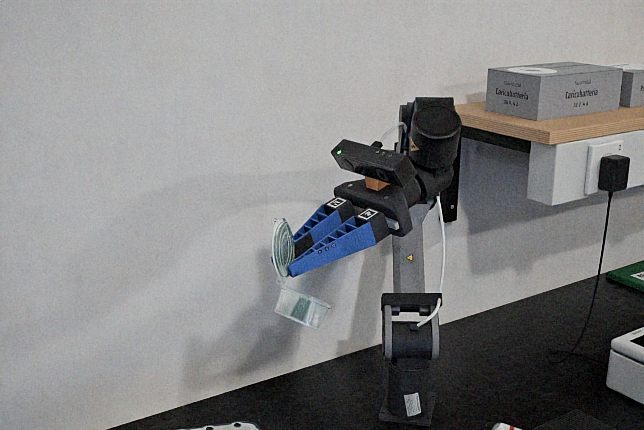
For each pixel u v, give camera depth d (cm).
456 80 151.3
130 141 117.8
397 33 140.7
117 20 112.3
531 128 131.5
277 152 132.7
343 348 151.8
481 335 157.7
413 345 124.3
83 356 122.0
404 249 132.0
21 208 111.2
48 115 110.1
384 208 95.9
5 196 109.5
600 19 170.4
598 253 190.8
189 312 130.7
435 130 96.5
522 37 158.4
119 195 118.9
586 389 137.9
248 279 135.7
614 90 146.6
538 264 178.8
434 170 100.3
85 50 110.8
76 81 111.2
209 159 125.9
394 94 143.7
